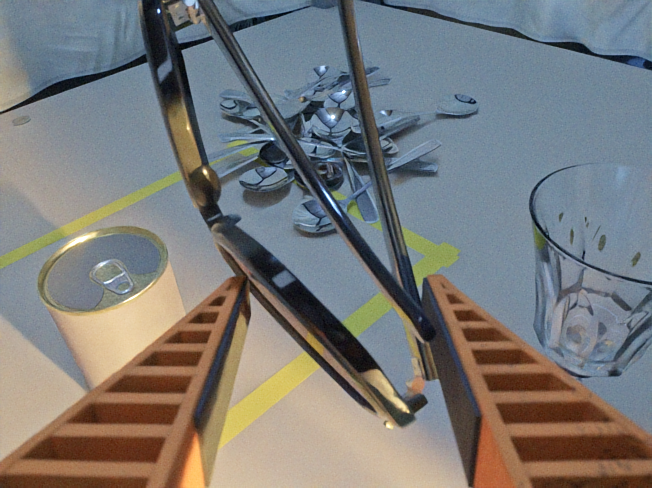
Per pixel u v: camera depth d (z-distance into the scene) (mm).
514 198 492
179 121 125
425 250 443
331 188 521
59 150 613
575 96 646
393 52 787
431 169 522
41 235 489
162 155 590
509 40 801
